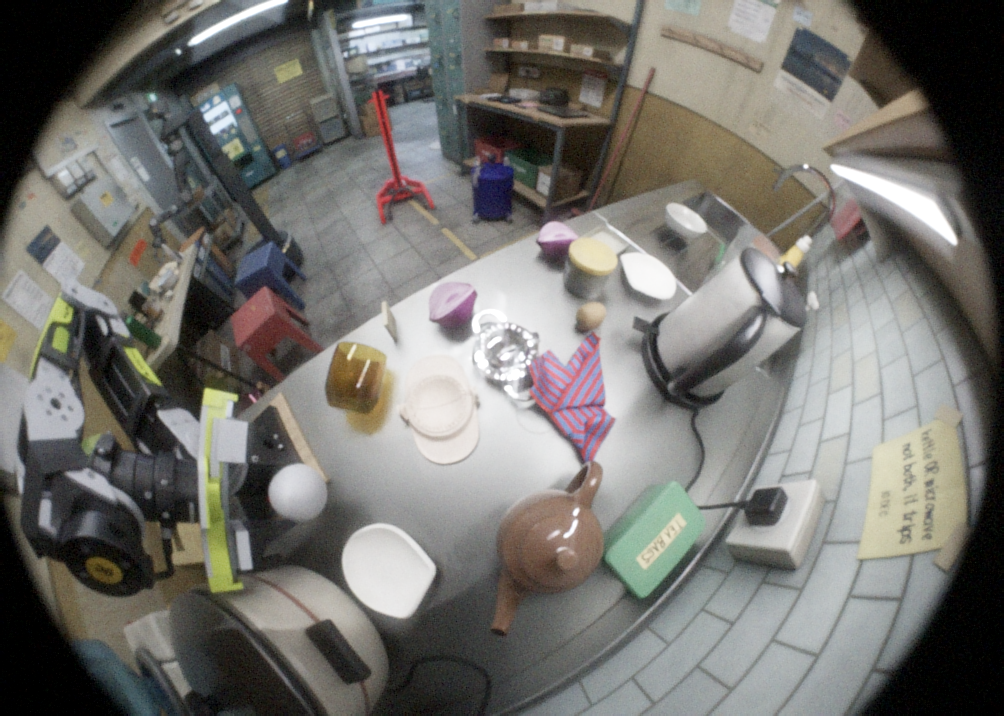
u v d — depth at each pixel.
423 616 0.230
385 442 0.328
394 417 0.343
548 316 0.415
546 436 0.334
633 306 0.428
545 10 0.668
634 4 0.442
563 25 0.822
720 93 0.584
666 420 0.339
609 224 0.528
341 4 1.001
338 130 2.979
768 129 0.517
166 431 0.136
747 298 0.196
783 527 0.117
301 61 1.719
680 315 0.310
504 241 1.714
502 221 1.821
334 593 0.201
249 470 0.223
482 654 0.206
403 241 1.730
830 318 0.255
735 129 0.670
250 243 1.911
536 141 1.859
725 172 0.889
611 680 0.126
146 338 0.472
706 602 0.145
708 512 0.258
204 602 0.079
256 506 0.250
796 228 0.702
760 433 0.282
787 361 0.331
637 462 0.315
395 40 2.978
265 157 2.386
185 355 1.068
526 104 1.262
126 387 0.108
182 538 0.413
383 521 0.283
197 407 1.031
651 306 0.430
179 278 0.712
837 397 0.163
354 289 1.538
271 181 2.674
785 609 0.066
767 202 0.778
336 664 0.110
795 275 0.163
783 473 0.191
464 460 0.321
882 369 0.093
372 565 0.247
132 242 0.607
